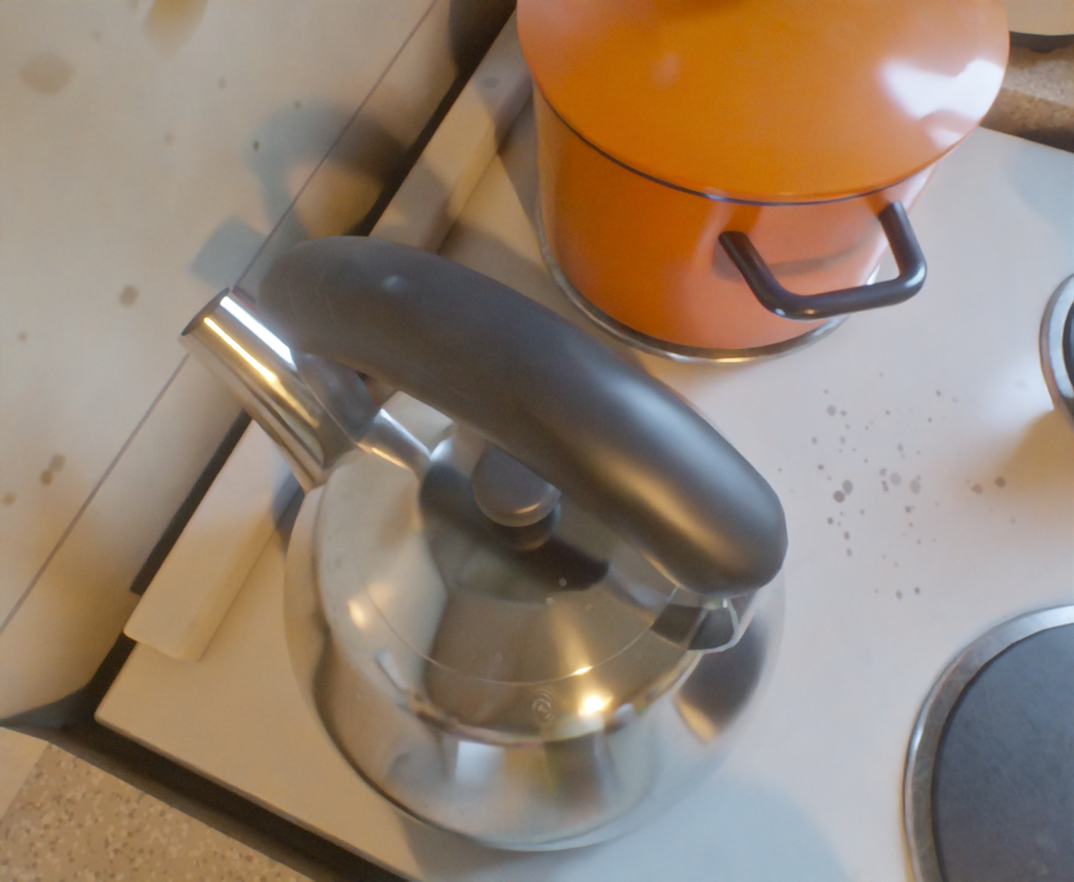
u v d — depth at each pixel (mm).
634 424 123
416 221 396
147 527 342
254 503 338
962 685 318
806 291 335
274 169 335
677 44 273
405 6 383
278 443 257
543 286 405
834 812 305
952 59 277
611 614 198
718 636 191
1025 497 355
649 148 271
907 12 277
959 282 402
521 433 124
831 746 315
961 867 289
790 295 276
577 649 196
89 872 286
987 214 419
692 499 126
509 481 187
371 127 396
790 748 315
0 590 275
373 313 131
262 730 322
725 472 129
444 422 218
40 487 275
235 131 303
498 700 202
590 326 395
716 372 384
